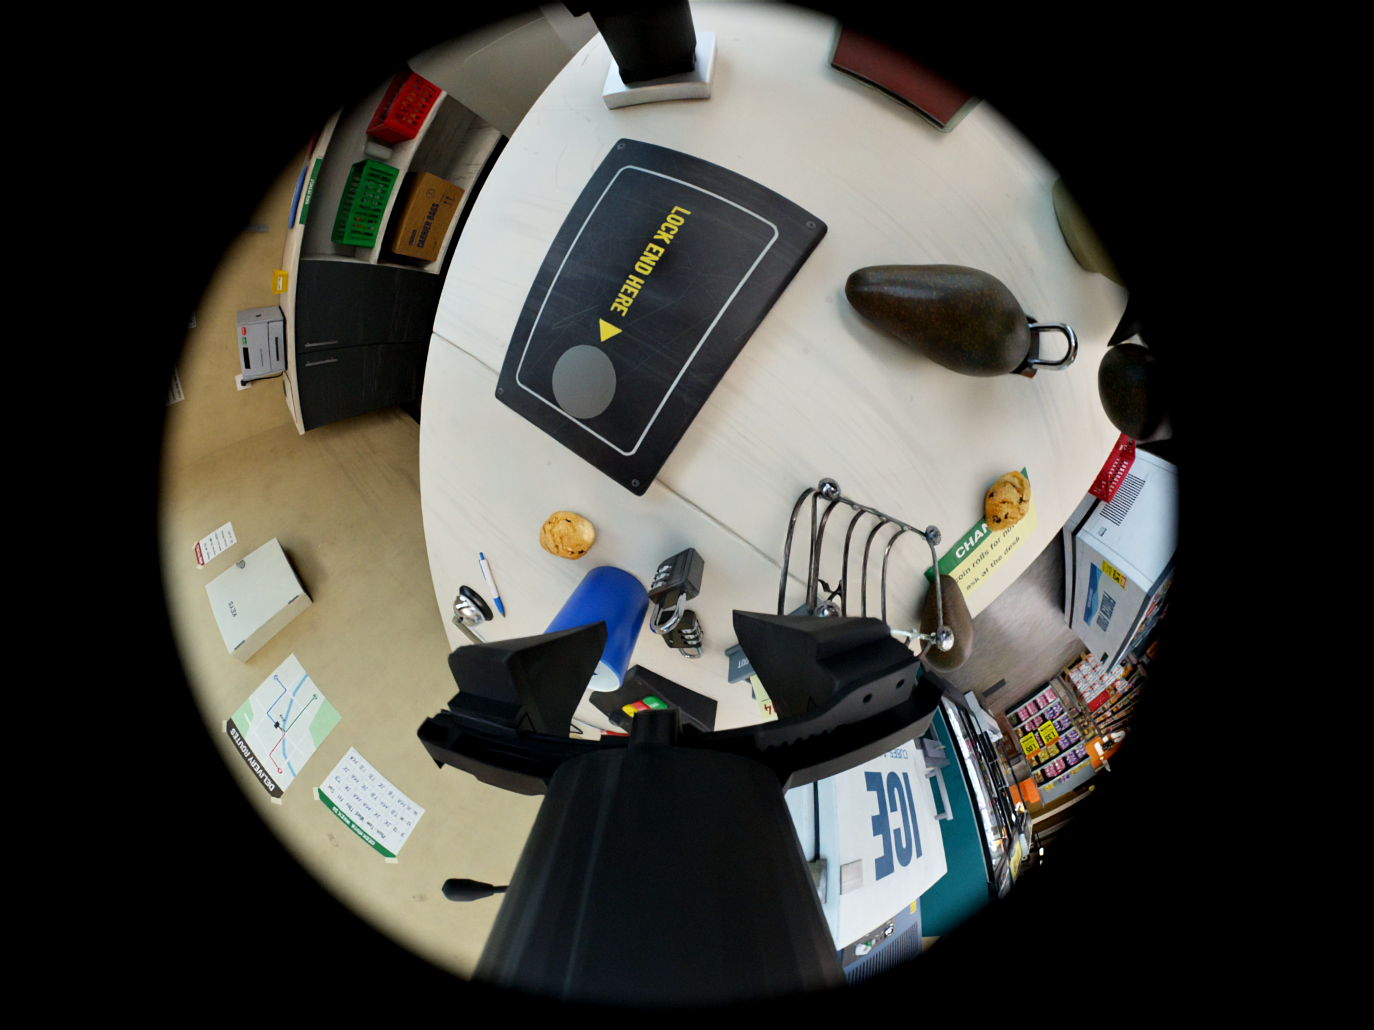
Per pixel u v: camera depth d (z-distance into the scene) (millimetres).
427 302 874
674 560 216
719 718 376
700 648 264
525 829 382
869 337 119
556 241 118
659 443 171
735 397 160
